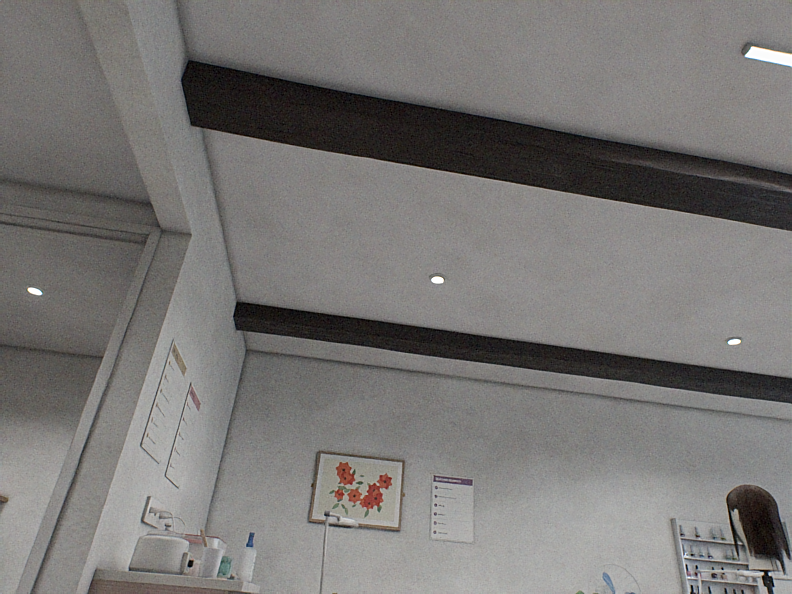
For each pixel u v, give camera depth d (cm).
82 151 196.4
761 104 181.4
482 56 173.4
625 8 156.5
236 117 189.6
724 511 394.5
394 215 247.3
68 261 265.3
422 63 177.2
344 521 286.5
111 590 162.9
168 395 213.7
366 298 316.5
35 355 369.3
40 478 333.6
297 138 196.2
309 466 362.8
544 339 346.1
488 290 298.7
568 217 239.6
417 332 341.1
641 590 358.5
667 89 179.0
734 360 352.5
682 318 309.9
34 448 341.2
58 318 324.4
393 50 173.9
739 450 420.6
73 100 175.8
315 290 312.7
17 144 195.7
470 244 262.5
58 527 160.1
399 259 278.4
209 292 258.7
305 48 175.6
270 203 246.3
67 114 181.3
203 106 186.7
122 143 191.3
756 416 438.1
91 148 194.7
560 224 244.2
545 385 414.3
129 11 134.5
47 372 365.1
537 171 202.4
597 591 335.2
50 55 161.3
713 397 410.7
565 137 196.4
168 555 174.6
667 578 364.9
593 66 173.6
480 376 408.1
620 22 160.3
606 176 201.9
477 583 344.5
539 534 365.4
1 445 339.0
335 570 335.1
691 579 366.6
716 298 288.8
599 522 375.9
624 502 385.7
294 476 358.2
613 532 374.1
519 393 414.0
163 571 172.0
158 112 162.7
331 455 366.5
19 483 330.4
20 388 357.3
